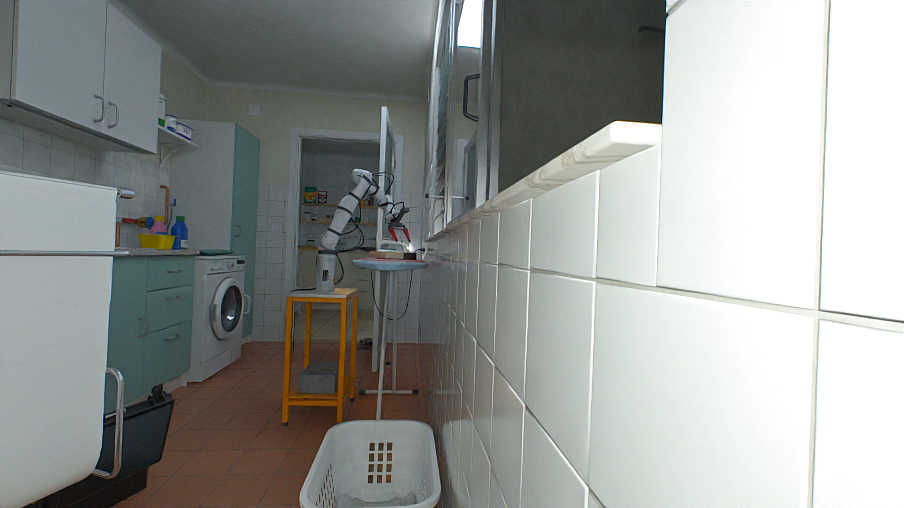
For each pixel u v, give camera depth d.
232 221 3.187
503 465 0.509
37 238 0.713
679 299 0.193
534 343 0.406
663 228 0.207
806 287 0.132
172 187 3.133
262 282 3.715
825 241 0.127
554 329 0.353
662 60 4.043
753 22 0.157
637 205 0.232
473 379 0.748
